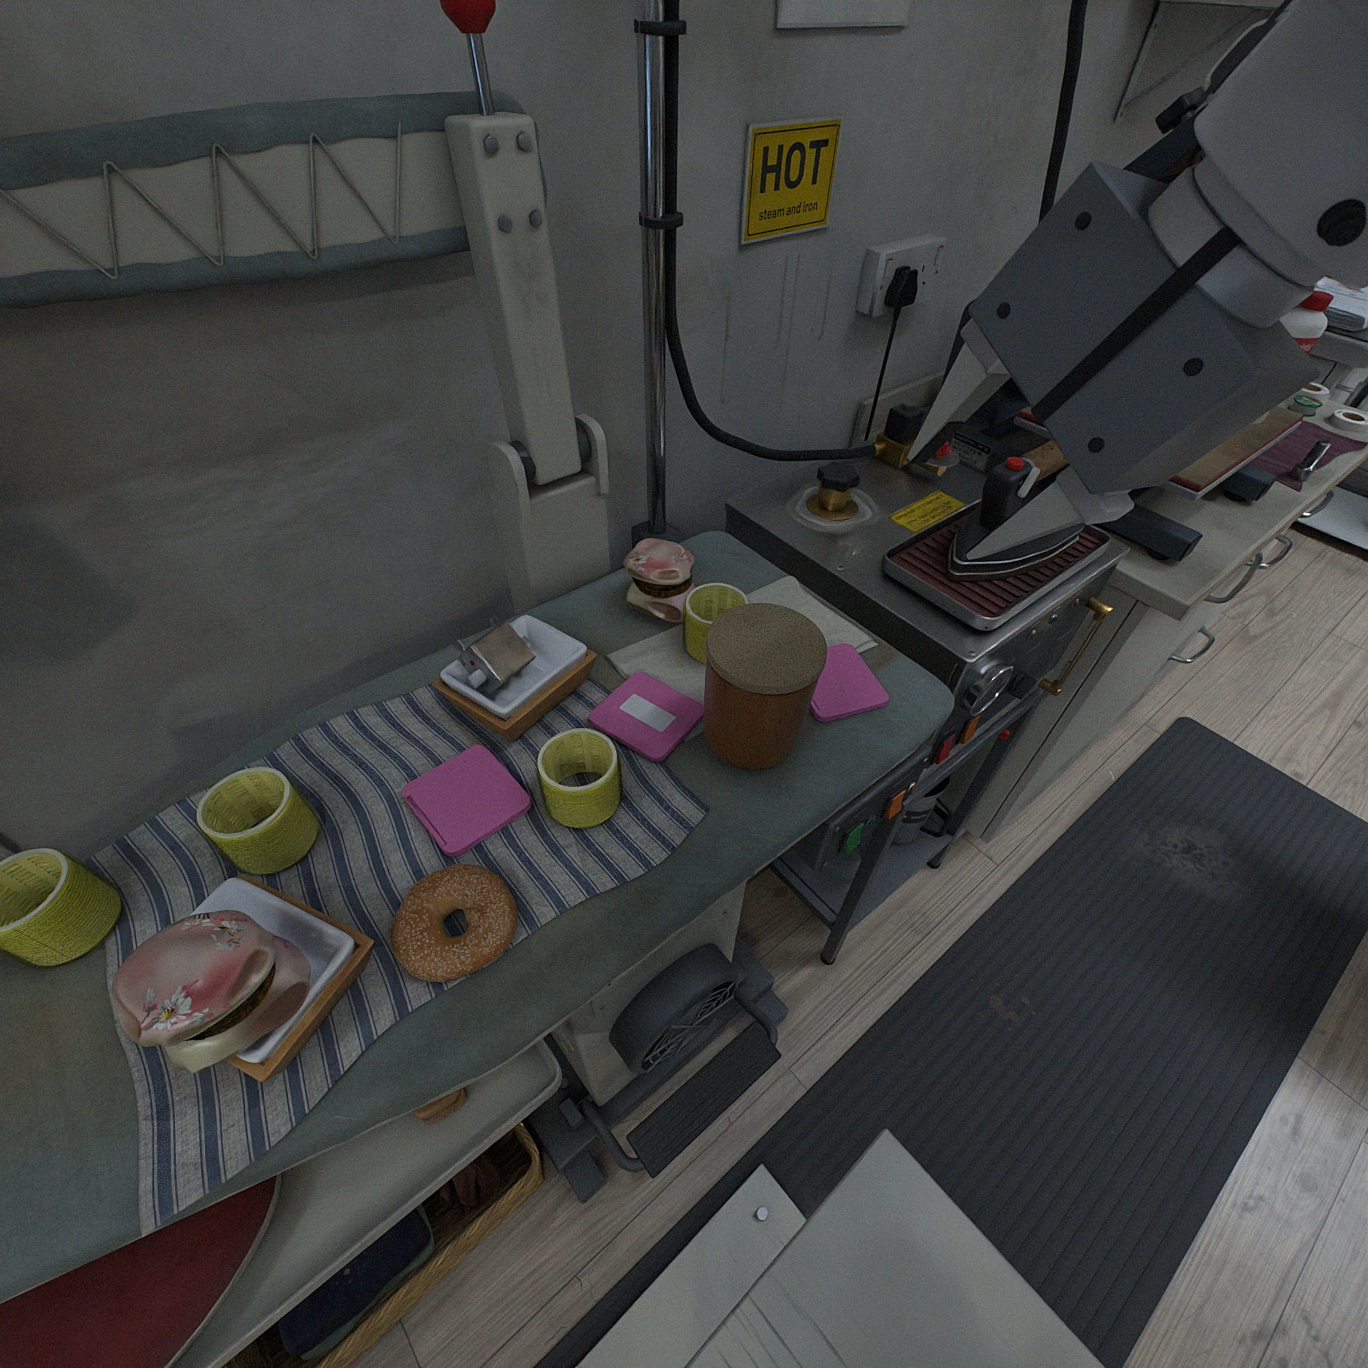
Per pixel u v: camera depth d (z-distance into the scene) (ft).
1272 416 3.452
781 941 4.738
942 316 3.995
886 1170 1.504
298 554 2.425
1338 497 8.760
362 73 1.781
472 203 1.786
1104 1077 4.210
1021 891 5.034
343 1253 2.050
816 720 2.212
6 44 1.409
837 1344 1.314
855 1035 4.342
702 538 2.881
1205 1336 3.443
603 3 2.026
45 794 2.360
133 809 2.602
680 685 2.286
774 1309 1.344
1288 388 0.899
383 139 1.669
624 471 3.158
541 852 1.855
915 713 2.252
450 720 2.153
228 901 1.579
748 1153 3.884
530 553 2.456
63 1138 1.388
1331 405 4.602
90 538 2.006
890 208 3.235
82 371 1.780
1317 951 4.802
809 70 2.564
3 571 1.922
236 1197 1.934
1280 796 5.700
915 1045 4.299
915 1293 1.368
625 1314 3.379
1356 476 8.982
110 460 1.927
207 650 2.422
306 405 2.160
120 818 2.590
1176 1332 3.449
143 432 1.937
